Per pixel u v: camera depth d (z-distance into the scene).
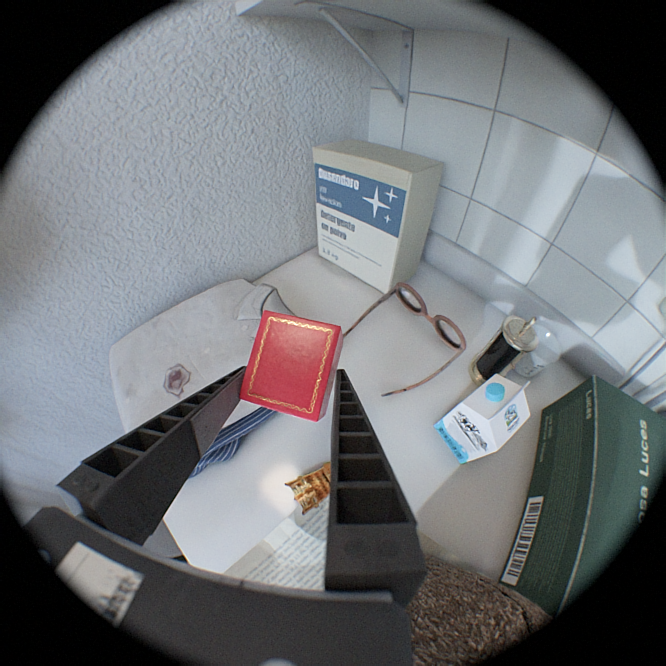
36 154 0.109
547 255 0.294
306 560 0.200
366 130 0.394
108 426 0.373
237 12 0.135
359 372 0.336
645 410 0.156
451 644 0.056
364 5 0.136
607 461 0.138
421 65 0.244
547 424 0.252
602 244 0.213
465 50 0.186
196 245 0.331
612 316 0.241
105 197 0.199
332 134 0.358
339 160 0.303
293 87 0.259
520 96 0.186
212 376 0.268
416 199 0.292
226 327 0.319
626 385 0.232
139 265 0.282
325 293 0.424
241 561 0.196
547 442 0.234
